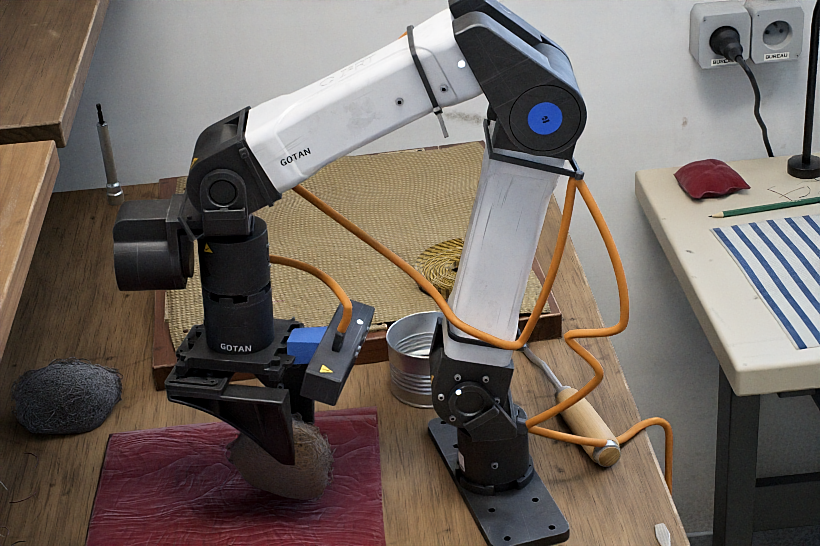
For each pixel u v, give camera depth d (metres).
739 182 1.961
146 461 1.367
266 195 1.131
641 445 1.346
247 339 1.199
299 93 1.132
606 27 1.975
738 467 1.963
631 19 1.972
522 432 1.259
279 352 1.217
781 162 2.046
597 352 1.488
